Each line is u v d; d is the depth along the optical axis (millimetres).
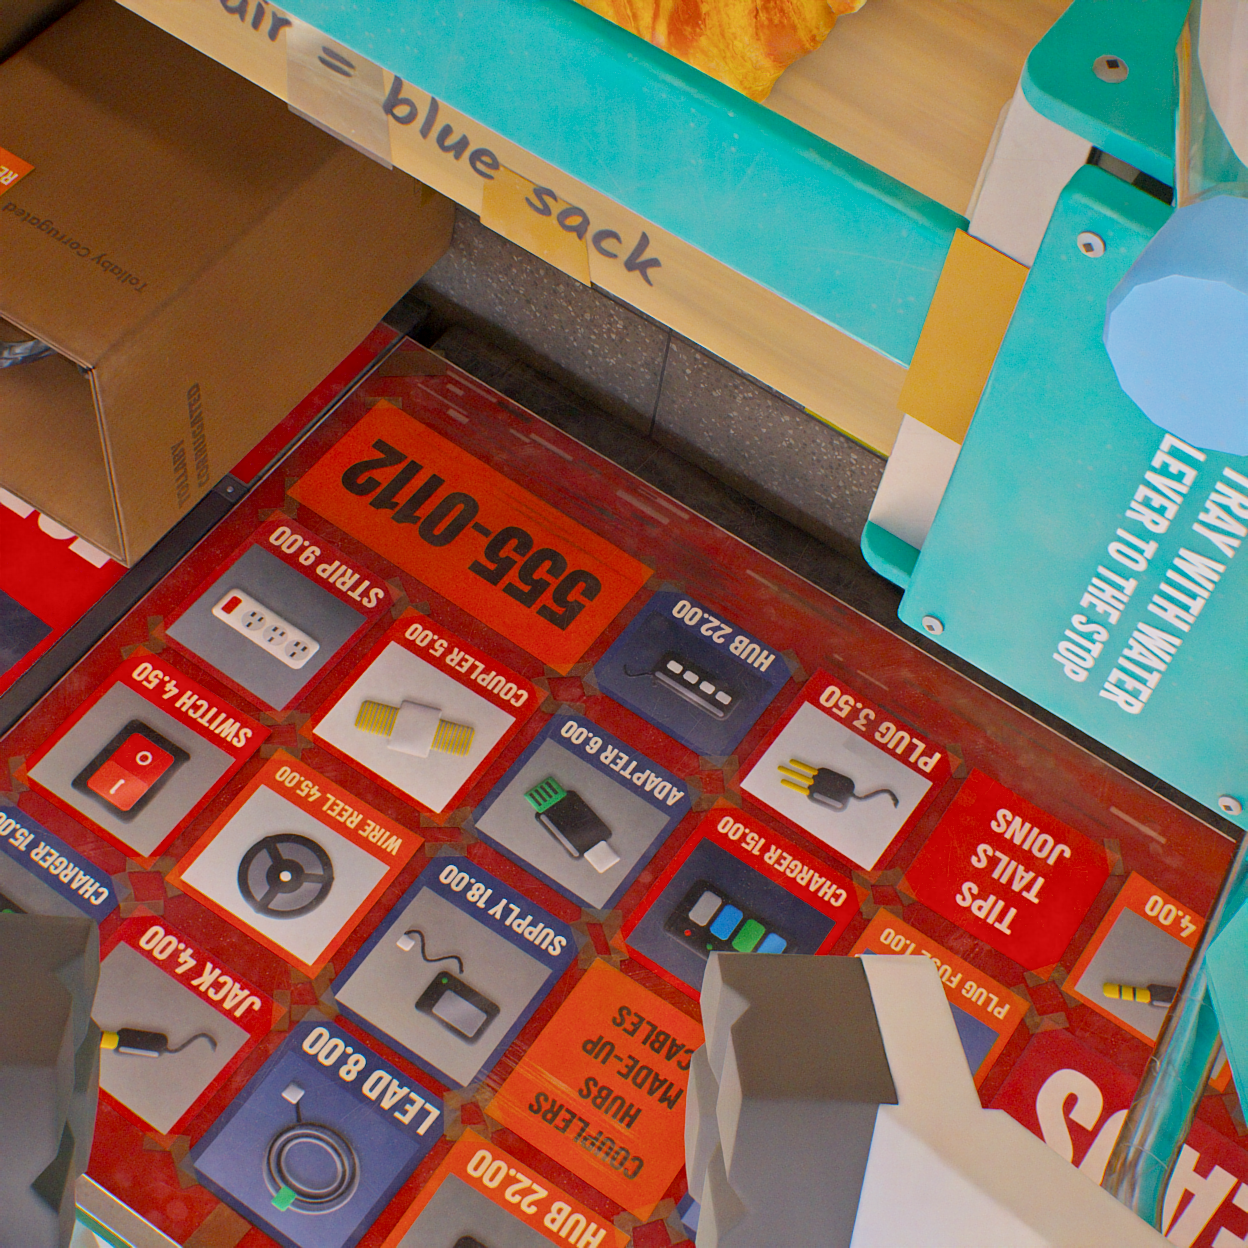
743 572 2125
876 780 2013
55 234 1821
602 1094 1822
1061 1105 1860
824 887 1948
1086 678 507
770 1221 134
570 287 2153
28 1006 129
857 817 1990
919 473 527
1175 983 1934
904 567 544
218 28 731
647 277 690
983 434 470
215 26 732
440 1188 1764
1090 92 418
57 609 2033
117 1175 1743
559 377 2267
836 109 596
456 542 2106
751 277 518
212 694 1987
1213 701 487
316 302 2015
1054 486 469
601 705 2026
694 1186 146
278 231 1886
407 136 713
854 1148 131
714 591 2109
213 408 1949
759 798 1990
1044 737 2060
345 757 1967
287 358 2023
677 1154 1801
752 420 2131
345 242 2001
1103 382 439
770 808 1986
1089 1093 1869
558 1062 1833
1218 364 274
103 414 1796
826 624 2102
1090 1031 1902
